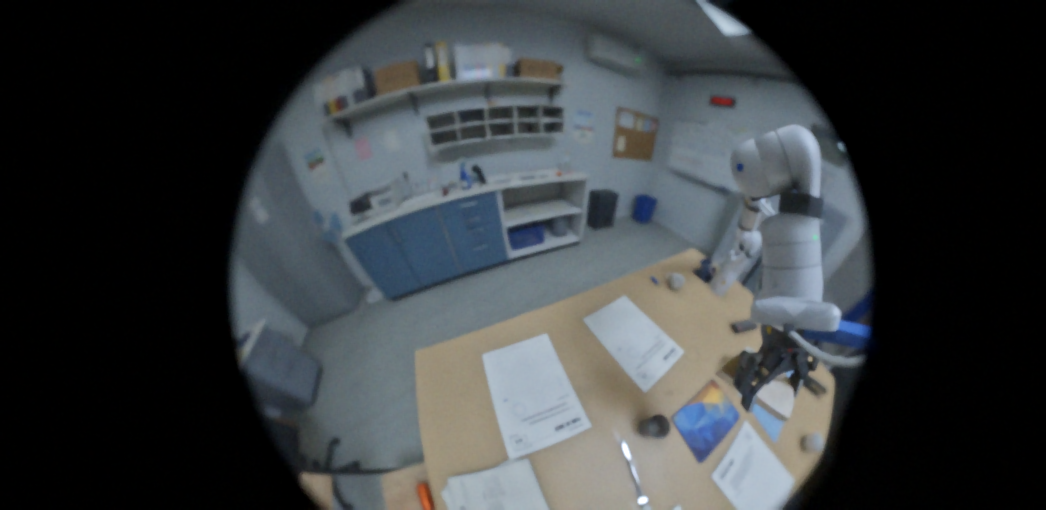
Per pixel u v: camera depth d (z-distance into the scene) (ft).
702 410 1.150
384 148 3.584
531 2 1.883
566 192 7.131
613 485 0.850
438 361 1.572
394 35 1.489
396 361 3.780
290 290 2.937
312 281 3.386
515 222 5.755
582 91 4.818
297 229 2.544
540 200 7.281
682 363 1.521
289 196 2.121
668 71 4.731
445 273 5.544
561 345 1.747
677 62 4.089
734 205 5.456
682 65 4.053
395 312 4.972
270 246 1.973
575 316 2.001
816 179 0.192
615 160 7.460
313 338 3.763
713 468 0.774
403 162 4.175
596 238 8.085
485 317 4.967
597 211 7.959
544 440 1.119
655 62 4.345
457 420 1.194
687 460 0.884
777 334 0.391
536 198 7.144
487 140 4.989
